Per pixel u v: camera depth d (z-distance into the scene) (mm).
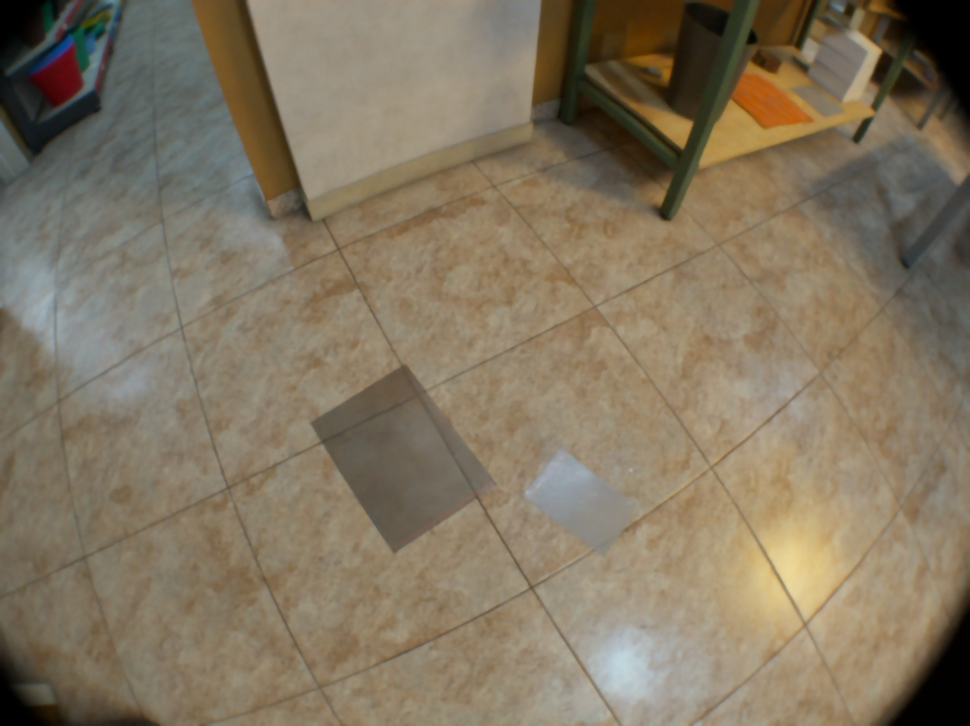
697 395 984
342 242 1171
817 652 708
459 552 851
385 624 789
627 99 1151
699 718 678
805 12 1352
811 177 1342
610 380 1002
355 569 835
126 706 659
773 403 971
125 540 833
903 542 792
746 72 1301
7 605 716
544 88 1281
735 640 746
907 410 948
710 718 675
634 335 1050
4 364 1027
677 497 887
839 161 1410
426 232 1180
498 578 829
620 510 880
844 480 879
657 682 723
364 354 1032
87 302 1115
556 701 718
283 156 1069
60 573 780
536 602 807
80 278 1157
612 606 798
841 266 1161
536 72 1214
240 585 811
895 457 893
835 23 2027
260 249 1169
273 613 790
